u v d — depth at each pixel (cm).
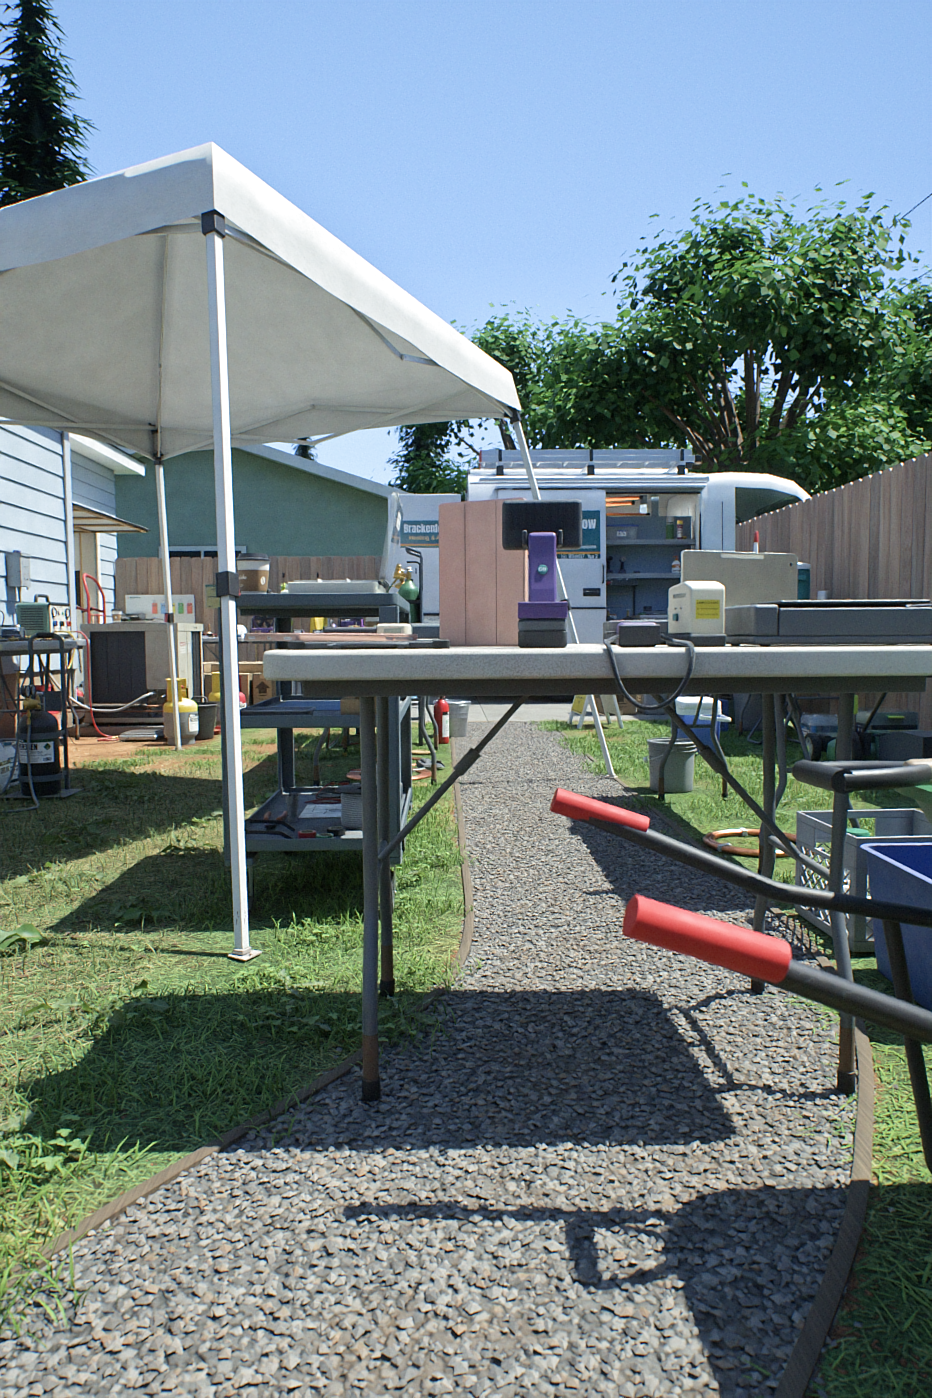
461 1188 129.8
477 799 431.1
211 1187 130.4
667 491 1013.6
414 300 362.9
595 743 629.4
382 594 243.5
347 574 1236.3
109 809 413.3
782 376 1646.3
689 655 141.2
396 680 144.9
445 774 509.3
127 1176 132.8
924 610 144.5
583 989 200.7
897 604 151.2
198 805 401.1
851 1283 110.1
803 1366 96.7
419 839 340.3
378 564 1236.2
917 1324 103.4
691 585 146.4
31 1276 111.8
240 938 222.3
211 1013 184.6
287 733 330.9
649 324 1502.9
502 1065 166.7
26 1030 182.2
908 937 192.6
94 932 241.9
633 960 218.9
